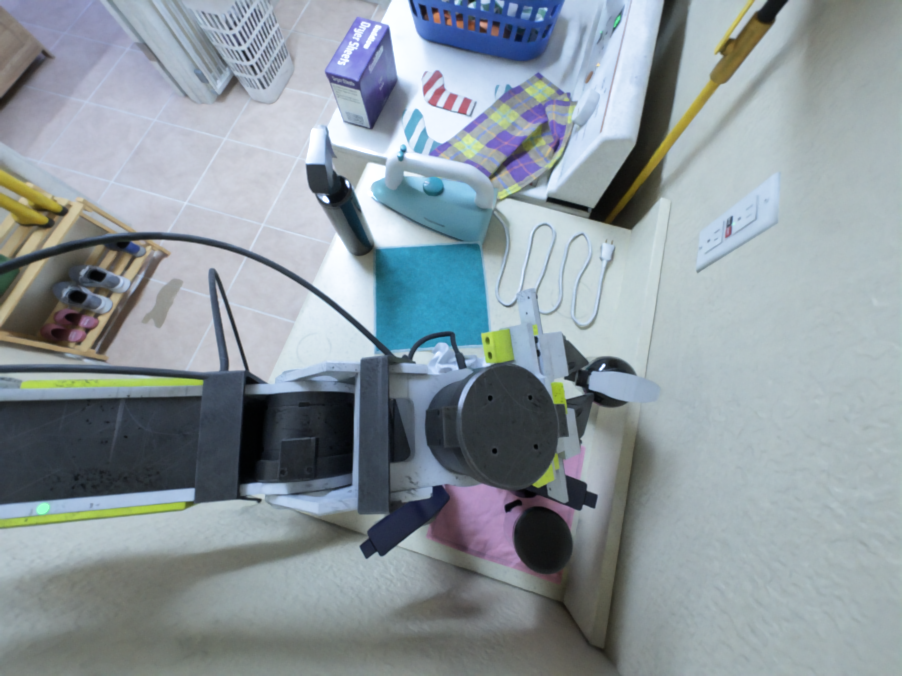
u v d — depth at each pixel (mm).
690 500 344
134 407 175
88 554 300
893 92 262
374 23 677
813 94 340
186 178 1791
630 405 486
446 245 665
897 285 222
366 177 710
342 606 338
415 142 728
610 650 398
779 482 260
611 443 501
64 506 156
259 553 387
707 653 278
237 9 1530
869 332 230
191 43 1736
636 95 547
